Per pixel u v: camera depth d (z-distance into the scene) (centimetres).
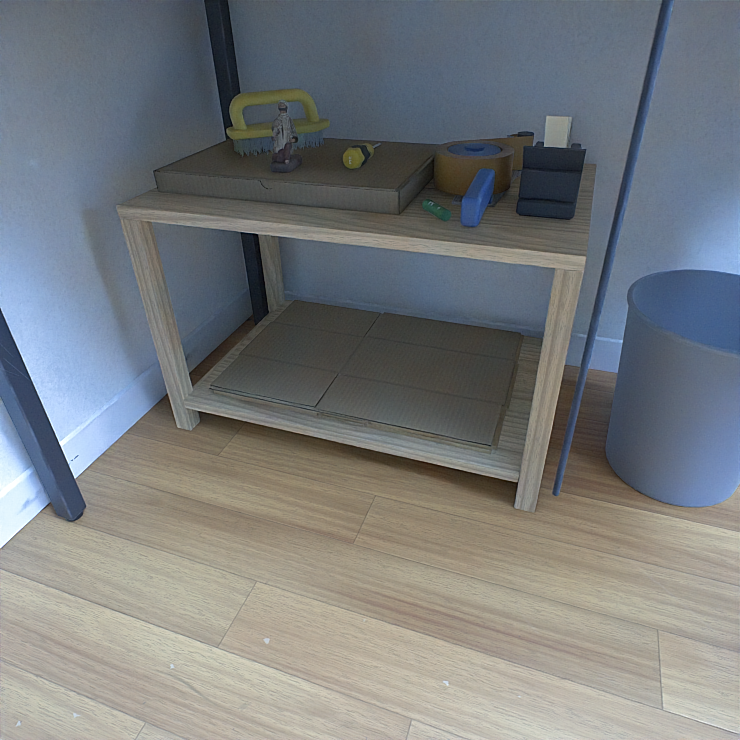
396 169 78.9
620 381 83.4
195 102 104.5
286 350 104.5
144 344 102.7
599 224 99.0
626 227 97.8
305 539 80.1
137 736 59.5
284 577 75.1
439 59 93.6
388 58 96.2
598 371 112.5
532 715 60.3
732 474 79.1
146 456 95.2
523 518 82.3
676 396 73.6
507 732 59.0
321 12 95.9
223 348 123.0
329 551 78.3
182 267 109.2
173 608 71.7
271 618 70.2
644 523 81.1
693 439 75.6
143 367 103.5
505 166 75.7
